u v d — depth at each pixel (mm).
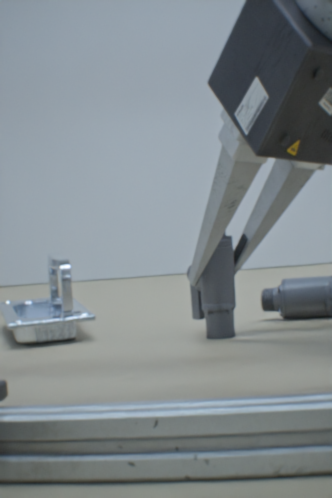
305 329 687
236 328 721
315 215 1116
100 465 374
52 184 1175
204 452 367
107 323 807
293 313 730
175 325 763
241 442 366
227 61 612
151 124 1148
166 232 1151
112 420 372
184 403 380
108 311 881
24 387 573
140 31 1145
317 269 1067
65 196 1173
